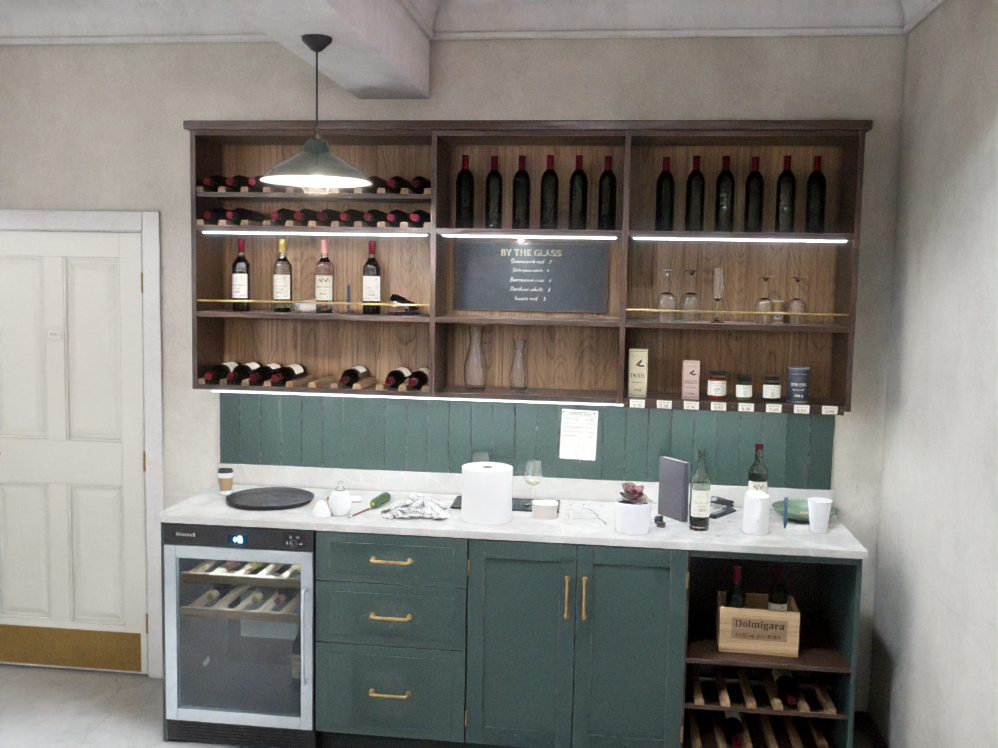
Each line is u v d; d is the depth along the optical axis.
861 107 3.872
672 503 3.841
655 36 3.933
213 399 4.320
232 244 4.233
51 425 4.433
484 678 3.659
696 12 3.892
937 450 3.304
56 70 4.274
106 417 4.402
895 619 3.731
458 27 4.024
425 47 3.980
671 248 4.002
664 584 3.542
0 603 4.550
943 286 3.295
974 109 3.053
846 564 3.468
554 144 3.988
